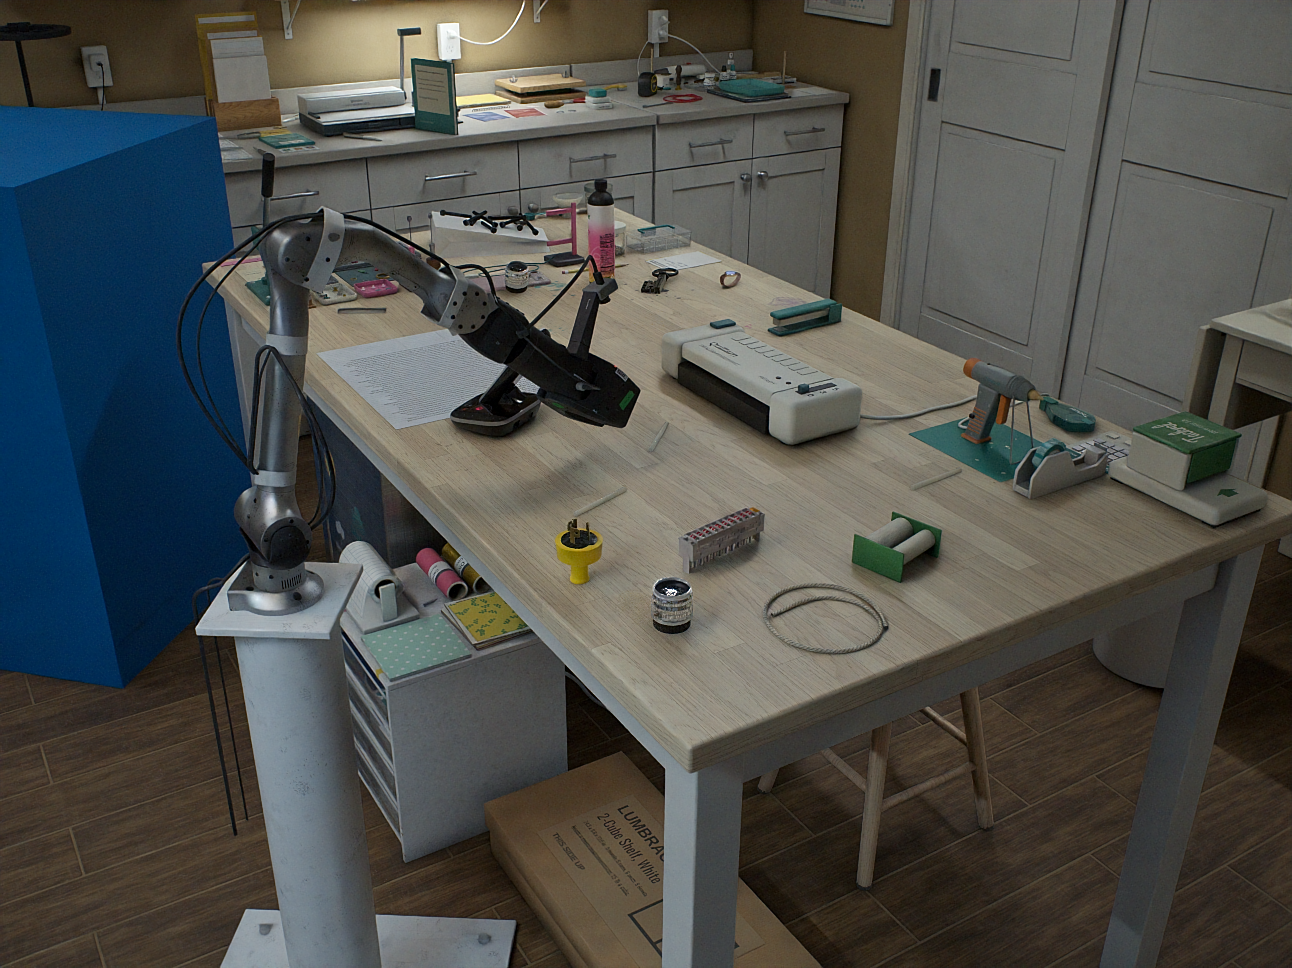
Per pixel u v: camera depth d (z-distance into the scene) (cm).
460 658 224.3
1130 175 372.2
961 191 425.5
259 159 356.6
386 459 188.2
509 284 250.4
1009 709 278.8
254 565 160.2
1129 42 362.0
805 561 157.2
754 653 139.1
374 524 261.2
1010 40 393.1
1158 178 364.9
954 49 414.3
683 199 440.1
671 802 137.6
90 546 267.5
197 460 303.4
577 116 413.9
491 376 211.7
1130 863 201.9
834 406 187.0
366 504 262.8
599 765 243.1
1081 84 374.1
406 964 212.6
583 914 209.1
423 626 233.0
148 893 228.6
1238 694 284.1
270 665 161.8
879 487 175.6
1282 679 289.4
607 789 236.9
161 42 390.2
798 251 476.2
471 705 229.1
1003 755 264.6
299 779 170.1
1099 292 392.0
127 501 277.8
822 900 227.8
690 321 237.1
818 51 468.1
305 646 161.8
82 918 223.2
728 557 158.0
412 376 211.5
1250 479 352.5
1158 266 371.1
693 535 153.6
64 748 265.3
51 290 246.3
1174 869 199.9
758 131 444.4
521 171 402.9
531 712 237.4
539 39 454.0
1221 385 293.1
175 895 228.2
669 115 420.3
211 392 306.2
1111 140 374.8
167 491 292.5
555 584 152.0
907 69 429.1
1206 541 162.2
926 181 438.3
